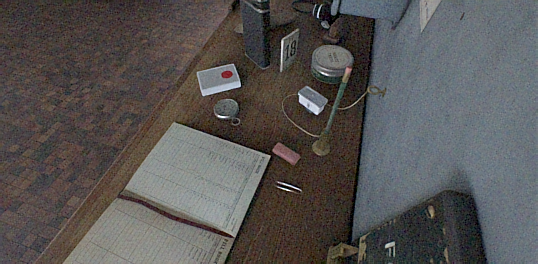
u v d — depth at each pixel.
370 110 0.449
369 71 0.566
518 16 0.138
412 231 0.158
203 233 0.348
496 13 0.157
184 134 0.445
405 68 0.308
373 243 0.220
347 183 0.399
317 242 0.347
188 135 0.443
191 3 2.483
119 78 1.836
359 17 0.691
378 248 0.206
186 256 0.328
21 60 1.955
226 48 0.608
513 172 0.114
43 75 1.854
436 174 0.176
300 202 0.381
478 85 0.155
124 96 1.728
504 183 0.117
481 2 0.178
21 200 1.292
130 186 0.391
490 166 0.128
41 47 2.054
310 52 0.598
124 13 2.372
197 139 0.438
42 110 1.653
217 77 0.522
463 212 0.128
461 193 0.135
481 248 0.118
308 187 0.395
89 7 2.433
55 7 2.427
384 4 0.375
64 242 0.348
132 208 0.368
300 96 0.468
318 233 0.354
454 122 0.170
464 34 0.189
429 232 0.139
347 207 0.376
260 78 0.544
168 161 0.412
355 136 0.453
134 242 0.338
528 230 0.100
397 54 0.362
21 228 1.210
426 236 0.141
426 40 0.262
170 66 1.915
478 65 0.161
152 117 0.481
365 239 0.245
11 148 1.479
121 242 0.338
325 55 0.529
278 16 0.638
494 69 0.145
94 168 1.398
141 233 0.346
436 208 0.139
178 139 0.438
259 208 0.376
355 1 0.384
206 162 0.411
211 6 2.447
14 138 1.521
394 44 0.396
